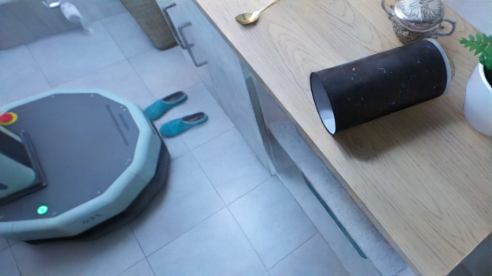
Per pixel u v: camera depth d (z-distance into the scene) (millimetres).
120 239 1297
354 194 530
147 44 1744
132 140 1225
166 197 1382
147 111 1519
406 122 592
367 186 529
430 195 530
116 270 1248
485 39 513
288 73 623
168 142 1497
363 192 524
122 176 1162
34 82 1586
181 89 1633
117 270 1248
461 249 495
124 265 1257
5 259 1247
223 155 1488
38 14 1629
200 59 1211
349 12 712
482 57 482
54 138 1208
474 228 511
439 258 486
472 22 721
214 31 803
